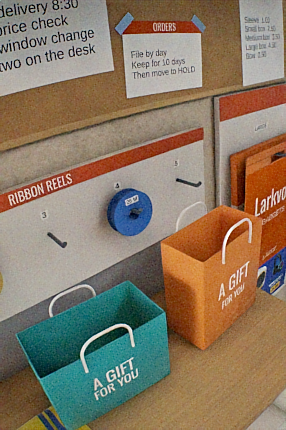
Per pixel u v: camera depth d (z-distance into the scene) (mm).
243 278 734
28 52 500
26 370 677
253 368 651
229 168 912
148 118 715
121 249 749
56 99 560
